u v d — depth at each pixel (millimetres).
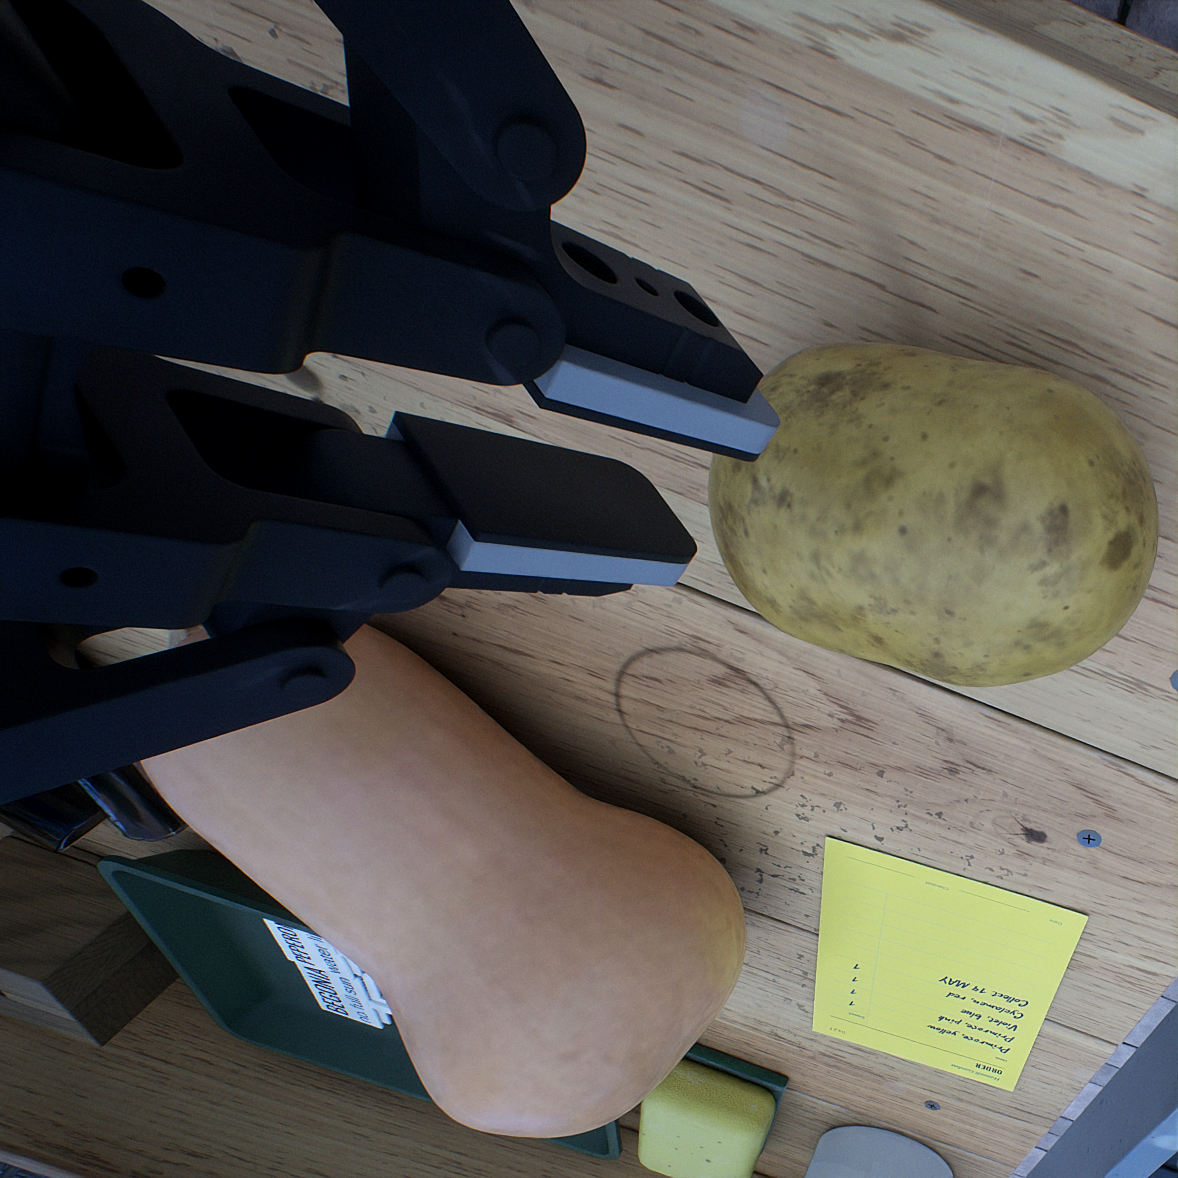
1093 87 169
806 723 299
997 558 163
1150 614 244
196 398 96
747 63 178
